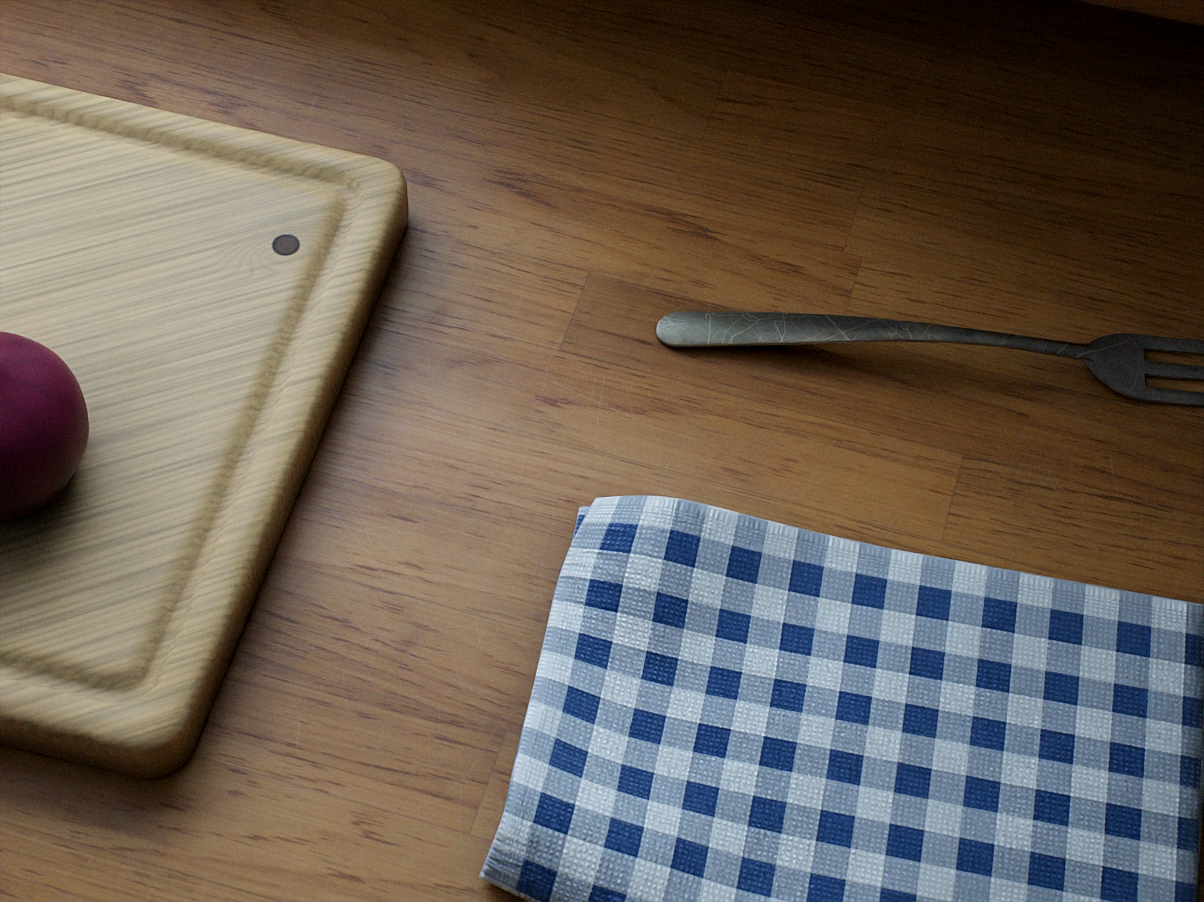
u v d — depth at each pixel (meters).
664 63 1.014
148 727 0.800
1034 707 0.830
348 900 0.794
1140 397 0.915
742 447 0.902
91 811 0.811
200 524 0.847
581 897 0.781
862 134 0.993
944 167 0.984
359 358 0.922
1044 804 0.809
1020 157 0.988
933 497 0.891
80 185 0.935
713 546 0.853
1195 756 0.821
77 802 0.813
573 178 0.977
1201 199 0.976
